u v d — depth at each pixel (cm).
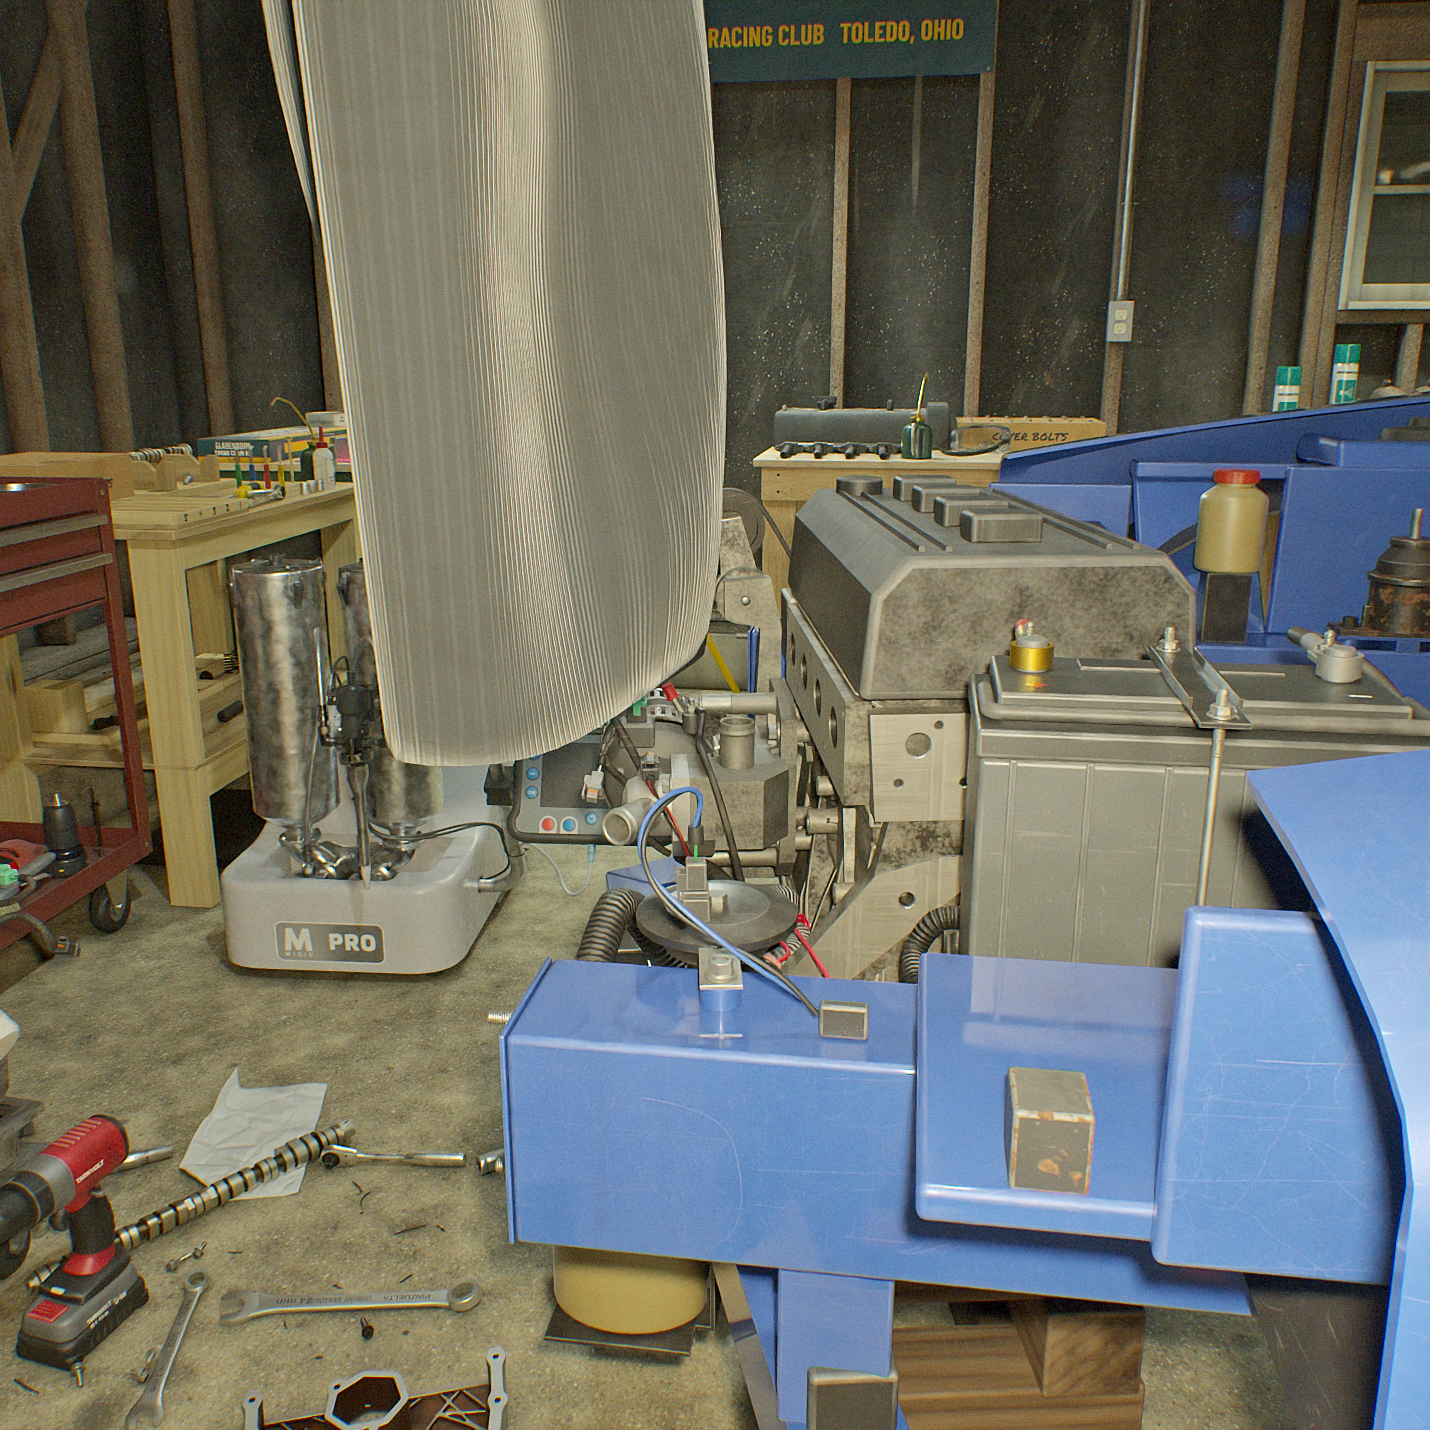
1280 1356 53.8
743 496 142.6
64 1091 201.6
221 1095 196.1
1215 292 388.1
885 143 390.8
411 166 55.2
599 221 66.3
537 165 62.4
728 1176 65.6
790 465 345.4
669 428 70.1
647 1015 67.5
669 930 73.1
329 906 231.1
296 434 356.8
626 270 67.4
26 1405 141.8
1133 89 369.1
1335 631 148.9
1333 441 150.7
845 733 100.5
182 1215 169.3
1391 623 145.6
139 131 417.1
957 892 102.8
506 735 65.2
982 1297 118.2
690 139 64.4
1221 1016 42.4
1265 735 68.8
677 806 124.1
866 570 101.8
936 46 373.7
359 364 58.5
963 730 99.3
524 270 62.4
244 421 444.2
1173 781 69.2
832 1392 69.4
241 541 273.3
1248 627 156.5
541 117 62.1
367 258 56.6
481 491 60.8
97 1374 146.1
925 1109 51.9
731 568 142.9
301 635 227.5
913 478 128.8
